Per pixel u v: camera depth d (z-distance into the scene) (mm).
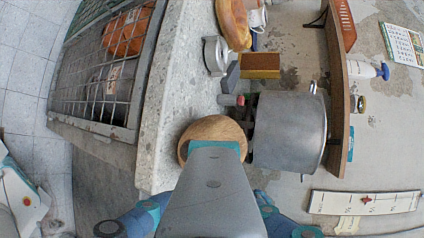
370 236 403
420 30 338
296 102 394
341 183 552
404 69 434
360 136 542
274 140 391
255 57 550
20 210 340
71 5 660
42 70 602
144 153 261
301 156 368
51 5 548
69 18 676
